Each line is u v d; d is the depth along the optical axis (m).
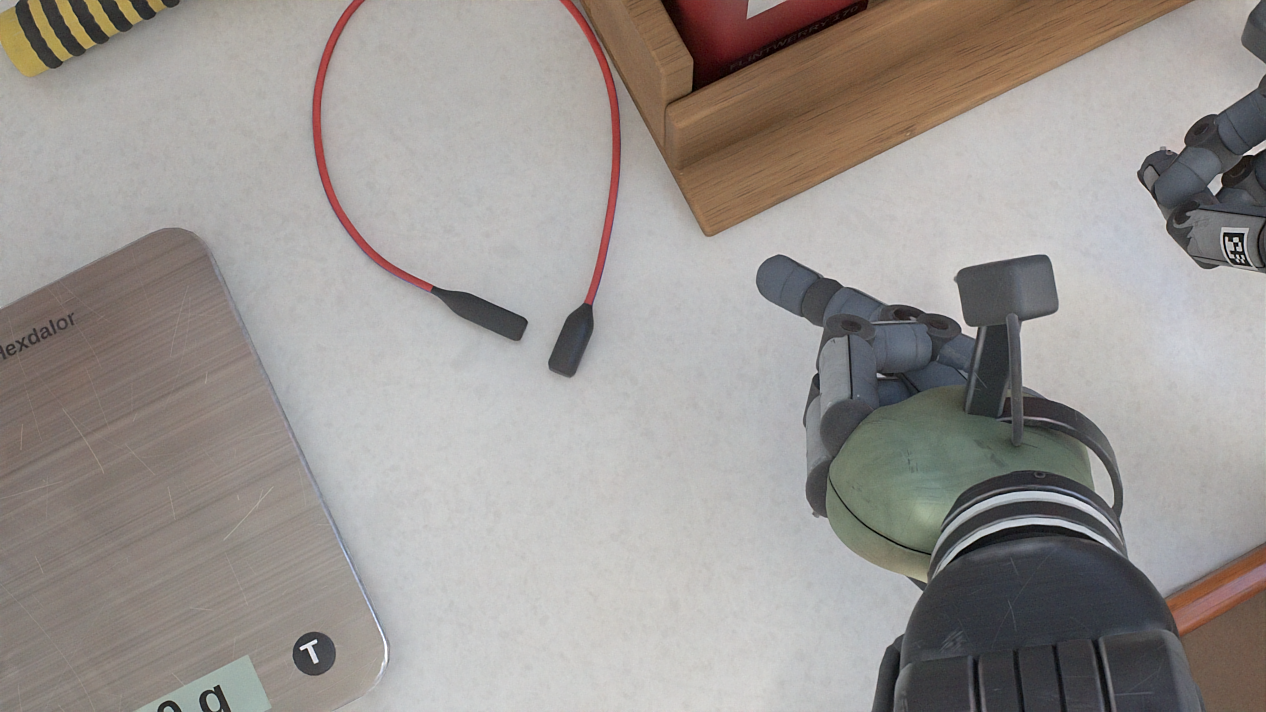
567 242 0.731
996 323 0.483
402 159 0.739
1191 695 0.386
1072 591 0.445
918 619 0.455
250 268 0.729
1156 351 0.719
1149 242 0.729
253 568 0.683
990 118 0.741
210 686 0.673
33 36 0.719
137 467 0.693
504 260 0.729
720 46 0.664
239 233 0.732
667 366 0.719
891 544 0.497
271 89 0.747
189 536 0.686
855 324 0.562
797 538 0.703
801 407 0.715
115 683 0.674
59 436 0.695
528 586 0.699
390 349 0.721
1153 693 0.388
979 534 0.470
